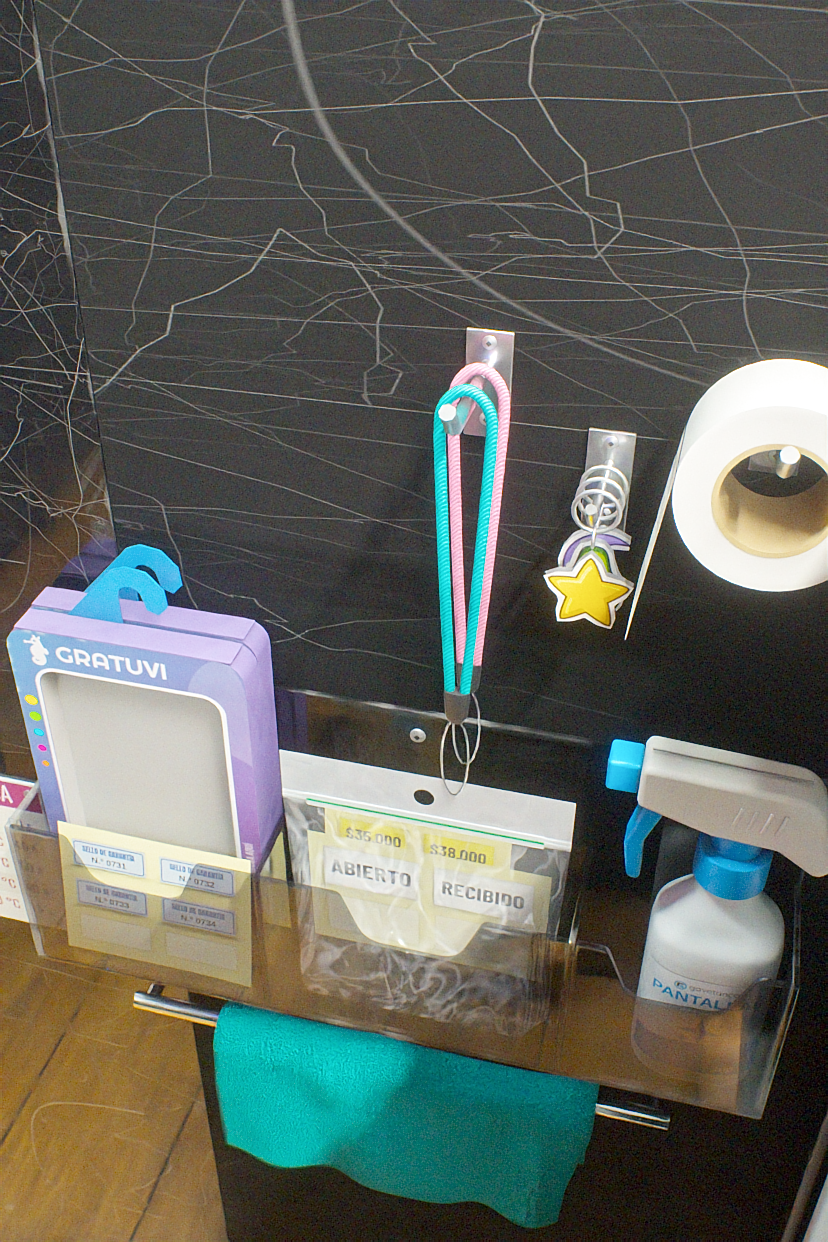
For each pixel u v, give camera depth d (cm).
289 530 54.2
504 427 46.5
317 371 49.4
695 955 55.0
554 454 48.9
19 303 51.1
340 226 45.8
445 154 43.3
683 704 54.2
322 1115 70.3
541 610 53.3
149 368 51.3
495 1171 69.4
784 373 42.1
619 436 47.5
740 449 40.8
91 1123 88.3
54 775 61.4
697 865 54.1
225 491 53.9
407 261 45.9
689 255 43.2
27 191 48.1
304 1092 69.4
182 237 47.6
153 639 55.5
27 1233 101.5
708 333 44.6
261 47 42.8
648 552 45.7
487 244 44.8
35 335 51.8
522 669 55.3
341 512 53.0
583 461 48.7
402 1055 66.7
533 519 50.8
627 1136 73.1
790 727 53.4
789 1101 67.6
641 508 49.3
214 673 54.7
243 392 50.8
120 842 62.8
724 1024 56.9
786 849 51.6
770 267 42.7
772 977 55.7
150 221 47.5
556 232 43.9
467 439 49.5
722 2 38.5
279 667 58.9
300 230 46.2
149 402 52.3
